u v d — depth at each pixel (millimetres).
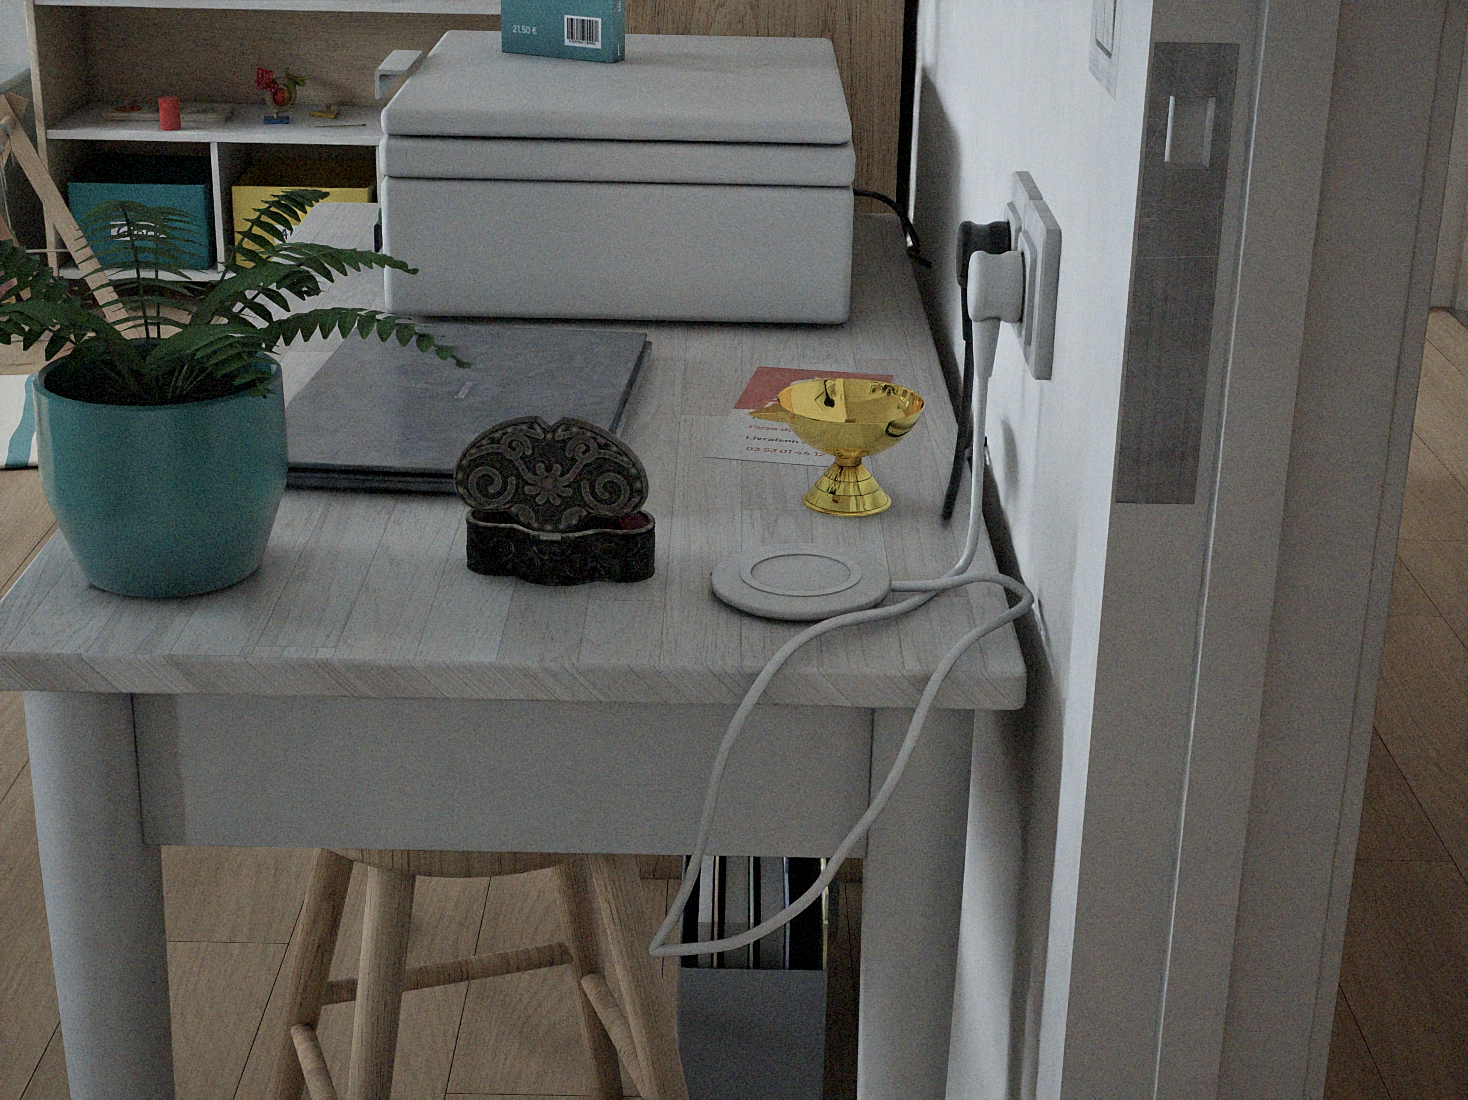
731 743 1155
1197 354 898
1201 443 912
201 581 1226
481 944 2325
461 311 1749
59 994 1262
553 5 1911
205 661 1161
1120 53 931
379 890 1639
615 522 1302
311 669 1162
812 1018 1972
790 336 1739
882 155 2172
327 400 1503
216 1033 2165
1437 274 4744
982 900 1463
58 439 1189
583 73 1856
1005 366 1397
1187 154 884
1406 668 3023
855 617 1197
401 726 1218
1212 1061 1004
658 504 1385
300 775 1228
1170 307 891
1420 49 869
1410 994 2273
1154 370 900
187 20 4617
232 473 1201
